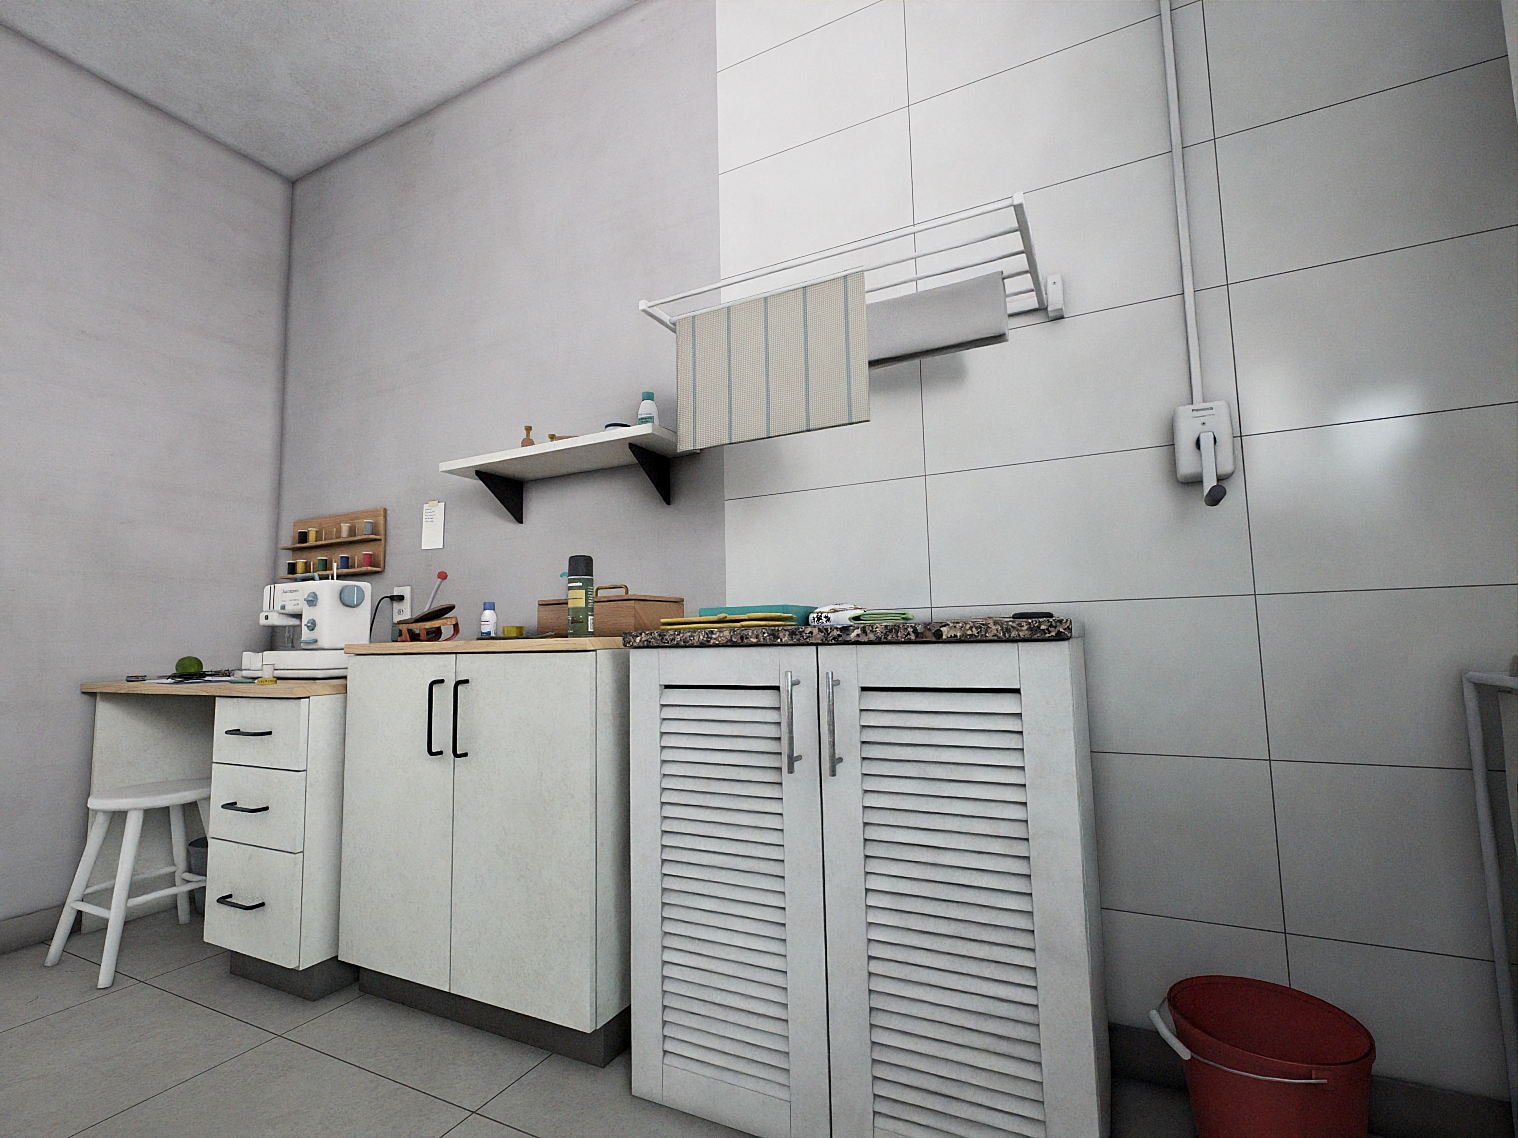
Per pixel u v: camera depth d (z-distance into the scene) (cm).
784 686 122.6
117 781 221.1
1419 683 118.7
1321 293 128.8
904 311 142.2
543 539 210.0
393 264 252.2
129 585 230.7
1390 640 120.8
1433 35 124.3
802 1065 116.1
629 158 206.0
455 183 240.2
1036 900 102.2
